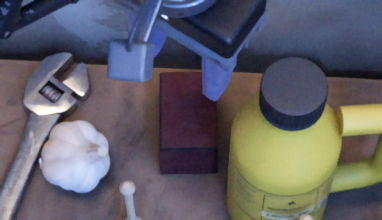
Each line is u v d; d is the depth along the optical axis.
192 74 0.985
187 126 0.962
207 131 0.960
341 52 1.063
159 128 0.962
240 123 0.856
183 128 0.961
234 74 1.044
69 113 1.021
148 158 1.005
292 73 0.801
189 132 0.959
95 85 1.039
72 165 0.950
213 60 0.759
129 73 0.674
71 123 0.968
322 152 0.840
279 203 0.876
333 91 1.035
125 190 0.872
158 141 1.012
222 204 0.984
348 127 0.846
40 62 1.051
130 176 0.997
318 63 1.084
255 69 1.102
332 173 0.872
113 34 1.061
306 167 0.839
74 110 1.026
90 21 1.043
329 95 1.033
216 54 0.746
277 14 1.012
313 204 0.895
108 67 0.677
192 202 0.985
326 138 0.840
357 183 0.941
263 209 0.894
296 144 0.825
